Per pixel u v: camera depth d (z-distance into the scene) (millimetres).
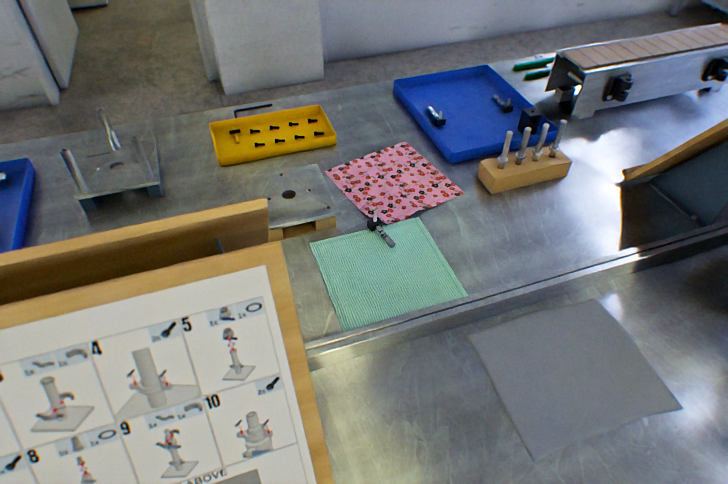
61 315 433
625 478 614
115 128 1132
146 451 488
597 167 1052
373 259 859
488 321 774
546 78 1320
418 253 870
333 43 3100
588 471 619
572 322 774
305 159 1060
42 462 460
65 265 512
